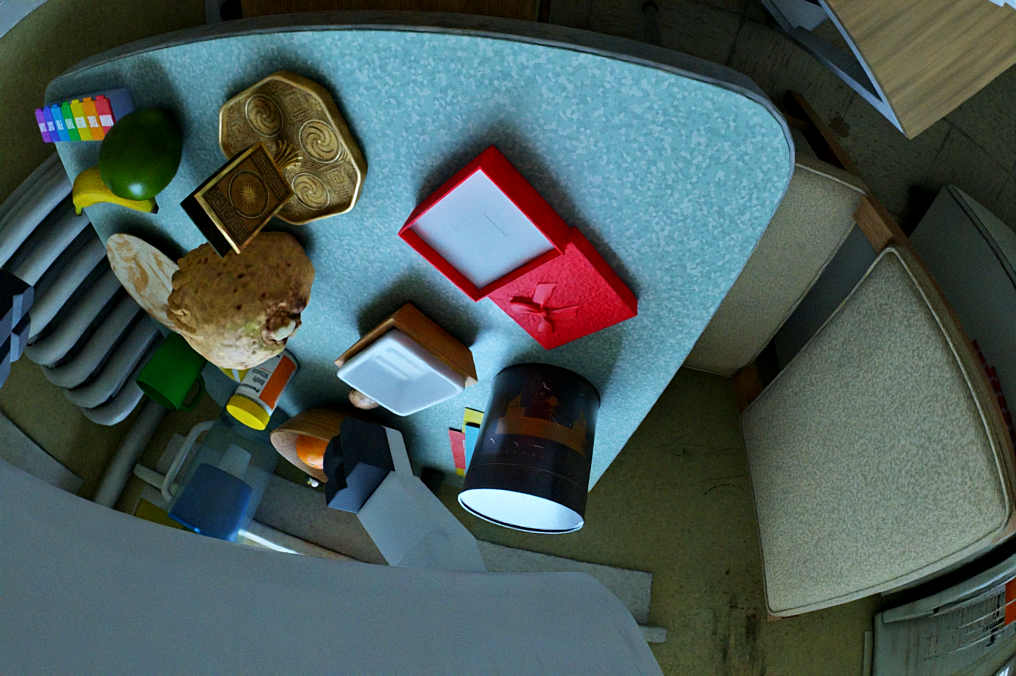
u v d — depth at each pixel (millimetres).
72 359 468
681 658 602
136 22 484
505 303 328
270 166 245
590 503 782
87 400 501
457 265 305
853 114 720
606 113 218
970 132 599
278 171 250
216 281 280
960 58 213
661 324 332
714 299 300
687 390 966
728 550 732
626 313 308
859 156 786
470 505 387
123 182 230
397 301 380
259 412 449
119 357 551
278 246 318
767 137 202
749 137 206
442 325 393
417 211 278
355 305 398
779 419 573
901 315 362
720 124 205
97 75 228
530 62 204
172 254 401
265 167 240
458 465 643
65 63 370
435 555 79
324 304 408
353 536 684
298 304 335
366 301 390
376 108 241
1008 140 537
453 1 412
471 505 386
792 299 595
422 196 288
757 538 748
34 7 203
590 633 74
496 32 197
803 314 712
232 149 272
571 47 195
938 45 219
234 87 239
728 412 936
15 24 179
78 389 497
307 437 549
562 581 85
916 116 286
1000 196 659
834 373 463
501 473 339
